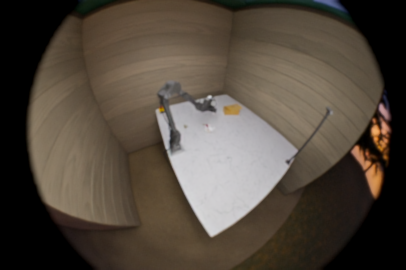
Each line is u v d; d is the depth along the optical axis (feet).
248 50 3.699
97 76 2.136
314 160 2.478
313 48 1.374
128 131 4.594
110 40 1.622
